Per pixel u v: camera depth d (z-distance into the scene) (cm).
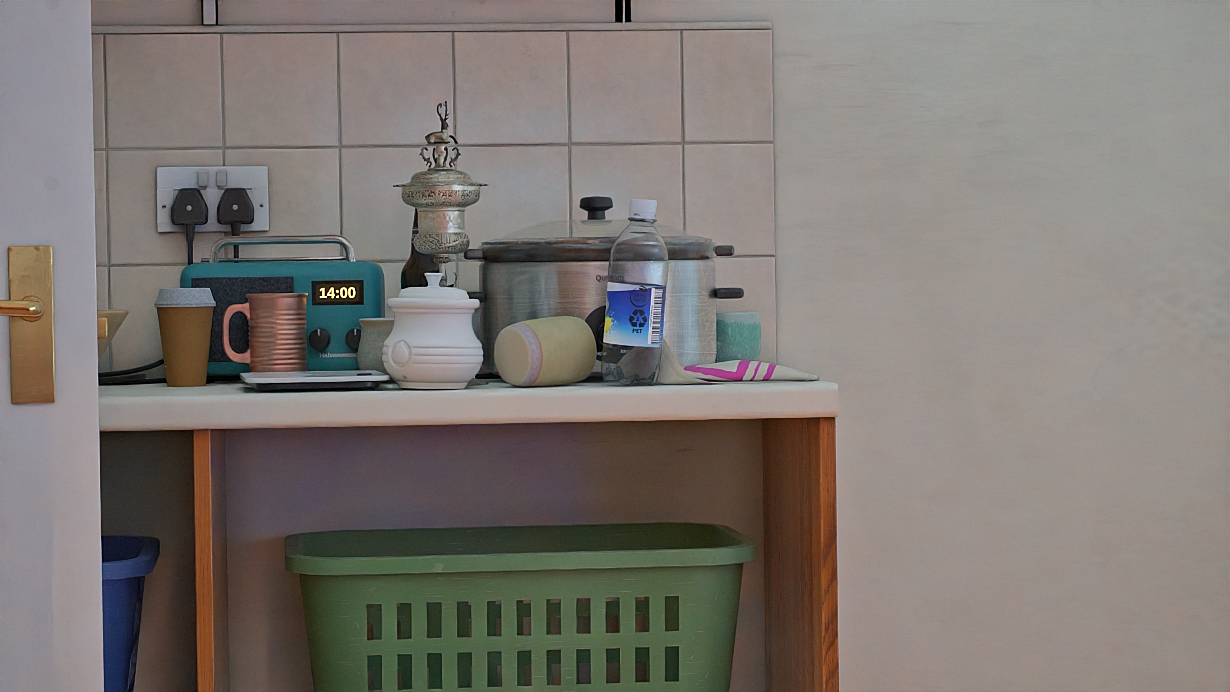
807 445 365.1
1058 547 408.0
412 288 353.5
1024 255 406.6
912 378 405.5
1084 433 407.9
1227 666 410.6
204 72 395.0
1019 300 406.7
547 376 355.2
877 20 404.0
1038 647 408.0
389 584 357.8
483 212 398.9
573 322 358.7
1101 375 408.0
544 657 361.1
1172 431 409.1
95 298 287.0
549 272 367.0
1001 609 407.4
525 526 396.3
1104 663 408.9
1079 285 407.4
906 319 405.3
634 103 400.4
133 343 394.9
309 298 382.6
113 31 393.6
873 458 405.3
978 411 406.5
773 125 403.0
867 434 405.2
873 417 405.2
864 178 404.3
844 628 405.5
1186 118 408.2
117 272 394.5
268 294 374.1
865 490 405.3
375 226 397.5
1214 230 409.0
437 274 354.8
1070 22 406.4
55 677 286.7
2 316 284.7
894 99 404.4
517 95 398.9
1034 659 408.0
